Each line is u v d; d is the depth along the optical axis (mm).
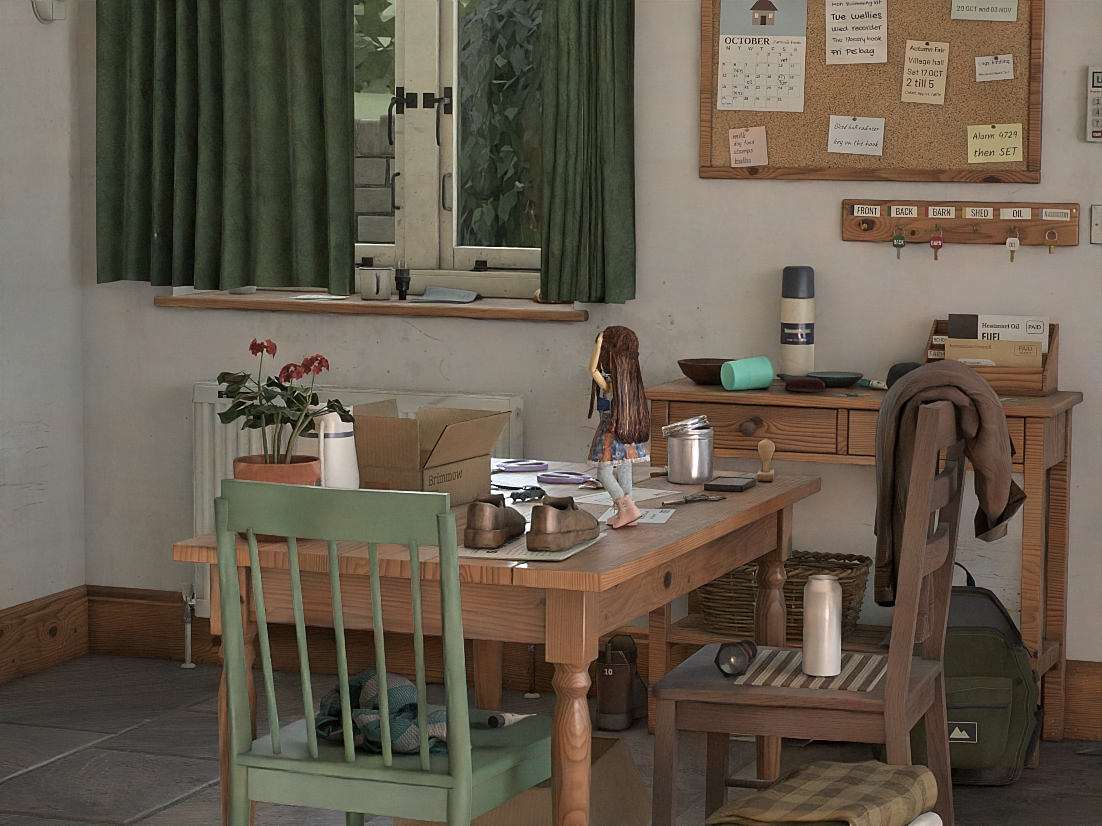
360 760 4221
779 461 6646
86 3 7192
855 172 6488
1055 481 6346
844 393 6292
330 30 6859
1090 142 6307
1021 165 6356
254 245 7007
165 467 7245
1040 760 6230
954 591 6058
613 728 6486
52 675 7084
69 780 5983
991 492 4759
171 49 7059
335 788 4217
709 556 4811
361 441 4757
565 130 6659
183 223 7068
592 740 5300
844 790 4257
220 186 7060
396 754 4261
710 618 6428
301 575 4385
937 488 4708
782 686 4773
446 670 4095
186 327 7182
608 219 6635
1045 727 6411
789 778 4373
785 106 6540
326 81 6867
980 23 6357
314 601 4382
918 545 4619
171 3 7048
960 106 6393
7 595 7015
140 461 7270
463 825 4129
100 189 7136
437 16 7199
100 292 7262
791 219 6575
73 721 6558
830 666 4824
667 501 4842
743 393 6282
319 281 6973
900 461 4698
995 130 6368
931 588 4855
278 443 4490
